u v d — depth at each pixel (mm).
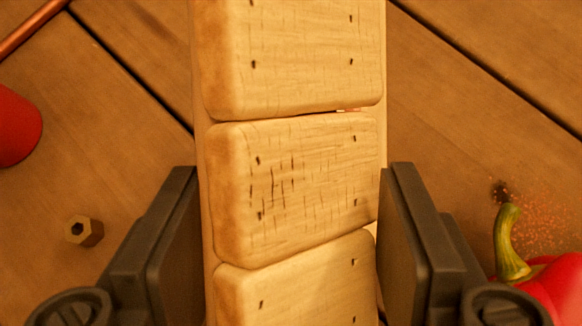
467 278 73
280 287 86
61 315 63
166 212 81
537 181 256
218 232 85
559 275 175
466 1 296
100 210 270
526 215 251
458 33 289
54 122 291
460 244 82
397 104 277
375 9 104
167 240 75
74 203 272
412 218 77
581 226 247
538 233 247
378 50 106
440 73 281
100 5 317
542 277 181
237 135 78
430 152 266
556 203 252
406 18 295
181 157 277
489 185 258
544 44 282
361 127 103
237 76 76
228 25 75
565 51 280
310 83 89
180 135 281
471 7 294
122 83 296
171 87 292
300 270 90
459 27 291
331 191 96
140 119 287
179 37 304
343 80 97
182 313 80
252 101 78
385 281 95
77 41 309
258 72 79
